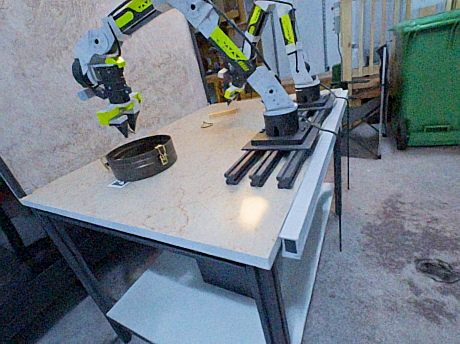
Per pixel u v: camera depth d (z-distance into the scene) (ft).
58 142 2.845
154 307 3.203
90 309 4.300
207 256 1.409
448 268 3.608
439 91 6.208
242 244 1.215
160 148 2.286
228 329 2.740
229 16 11.370
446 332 2.900
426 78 6.172
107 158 2.407
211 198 1.691
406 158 6.679
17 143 2.510
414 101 6.546
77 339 3.827
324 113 2.722
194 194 1.797
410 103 6.612
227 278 3.069
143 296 3.403
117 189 2.188
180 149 2.890
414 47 5.939
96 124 3.240
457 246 3.906
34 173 2.646
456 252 3.815
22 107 2.539
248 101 4.872
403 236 4.310
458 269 3.562
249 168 1.966
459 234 4.103
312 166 1.827
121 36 1.856
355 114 7.686
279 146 1.995
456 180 5.392
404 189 5.487
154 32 4.074
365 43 11.798
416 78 6.256
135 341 3.600
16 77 2.489
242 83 3.532
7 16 2.415
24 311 3.383
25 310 3.392
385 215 4.873
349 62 8.513
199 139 3.110
